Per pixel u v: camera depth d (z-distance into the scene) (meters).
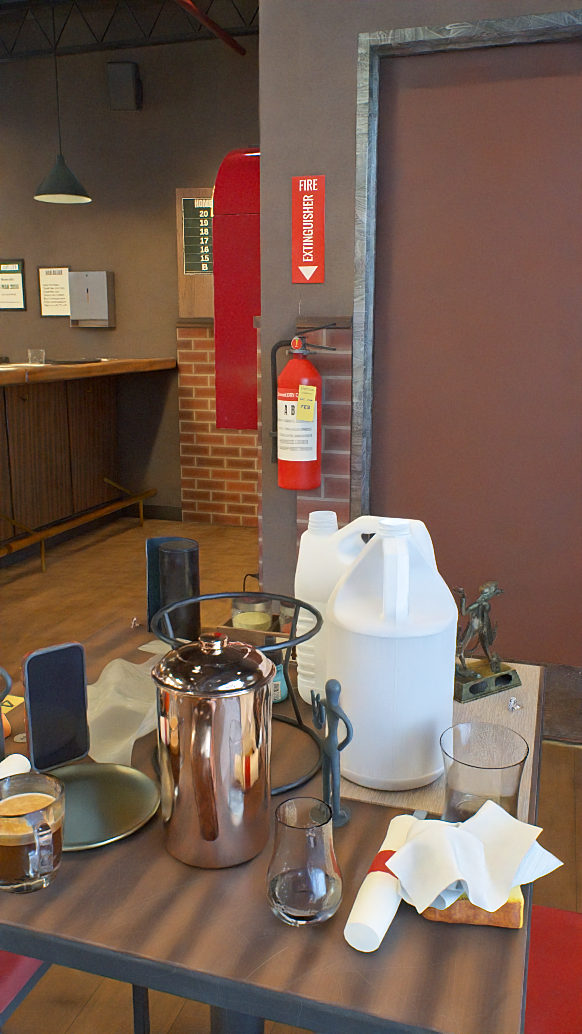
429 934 0.737
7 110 5.412
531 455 2.476
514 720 1.133
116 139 5.227
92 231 5.402
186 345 5.347
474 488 2.547
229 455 5.410
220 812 0.809
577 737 2.604
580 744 2.619
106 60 5.144
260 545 2.719
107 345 5.533
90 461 5.306
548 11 2.164
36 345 5.696
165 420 5.515
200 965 0.701
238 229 2.795
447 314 2.468
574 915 1.163
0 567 4.508
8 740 1.082
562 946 1.104
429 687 0.929
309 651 1.156
